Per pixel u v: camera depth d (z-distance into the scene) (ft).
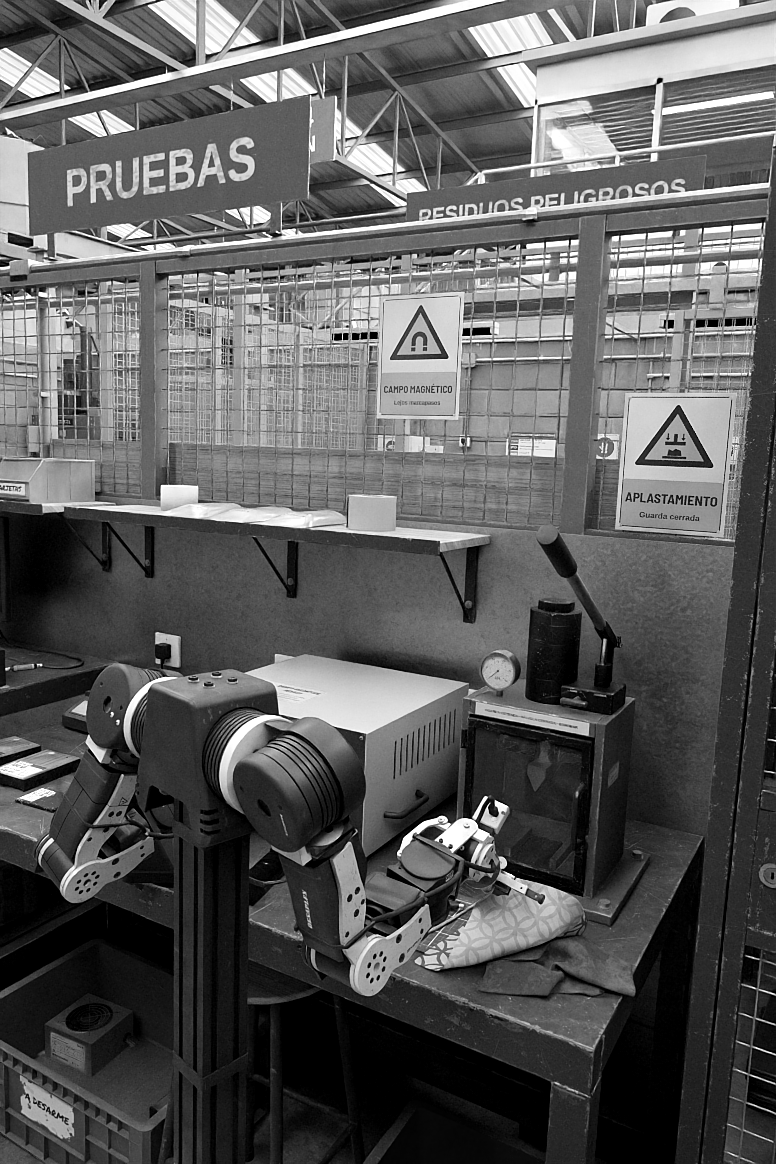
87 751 3.447
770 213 3.215
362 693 5.453
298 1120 6.385
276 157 6.497
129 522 6.461
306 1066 6.948
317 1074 6.863
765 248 3.236
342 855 2.785
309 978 4.062
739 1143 3.955
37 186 7.787
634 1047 5.763
